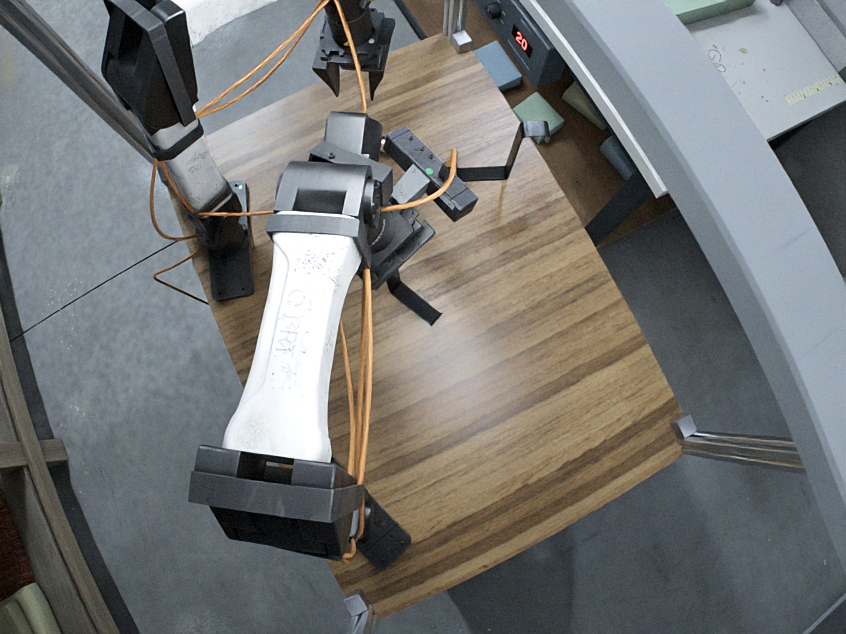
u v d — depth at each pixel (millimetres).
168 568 1440
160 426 1527
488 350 762
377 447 734
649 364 760
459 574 700
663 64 139
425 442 736
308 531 320
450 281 781
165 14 353
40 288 1607
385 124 830
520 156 822
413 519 715
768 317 126
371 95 714
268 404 311
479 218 800
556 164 1471
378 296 776
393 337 764
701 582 1446
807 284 127
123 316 1592
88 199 1671
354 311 771
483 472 729
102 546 1444
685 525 1484
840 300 126
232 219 677
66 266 1623
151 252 1634
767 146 135
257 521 335
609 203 1015
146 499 1481
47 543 1220
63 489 1476
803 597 1424
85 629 1175
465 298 776
